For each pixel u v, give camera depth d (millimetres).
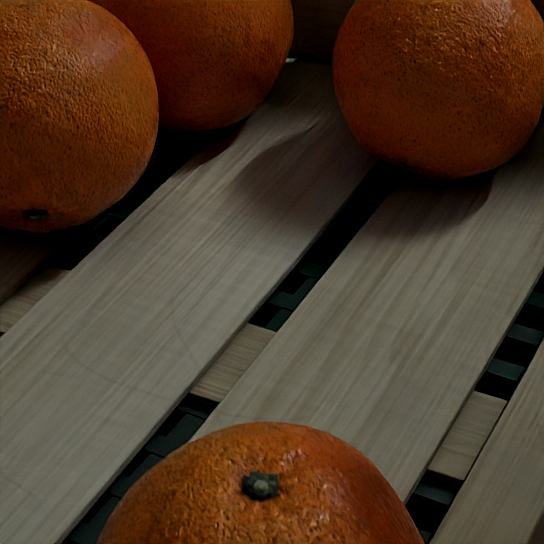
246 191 535
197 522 290
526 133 513
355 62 509
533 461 415
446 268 495
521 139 513
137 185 553
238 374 453
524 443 421
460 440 428
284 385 443
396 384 443
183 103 537
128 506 306
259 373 448
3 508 399
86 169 472
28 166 465
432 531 420
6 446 420
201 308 475
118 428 426
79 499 402
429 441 422
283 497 295
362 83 506
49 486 406
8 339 461
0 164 465
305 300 479
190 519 291
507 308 476
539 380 445
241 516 290
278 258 499
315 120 579
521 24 500
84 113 465
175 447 431
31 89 460
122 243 507
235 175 544
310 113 584
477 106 496
